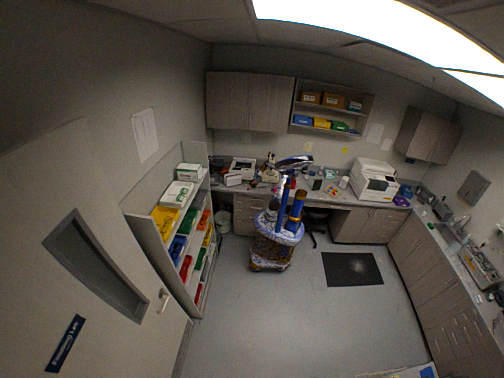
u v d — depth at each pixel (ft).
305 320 5.666
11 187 0.703
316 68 5.770
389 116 6.476
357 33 2.318
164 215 3.448
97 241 1.638
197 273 5.101
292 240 5.452
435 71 2.737
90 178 1.506
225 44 5.439
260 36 3.970
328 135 7.325
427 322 4.547
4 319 0.544
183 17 2.275
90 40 1.330
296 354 4.685
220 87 5.559
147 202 3.361
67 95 1.305
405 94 5.798
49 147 0.988
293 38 3.781
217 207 9.546
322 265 7.648
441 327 3.885
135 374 1.991
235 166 7.626
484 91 2.223
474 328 2.762
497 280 3.014
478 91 2.428
